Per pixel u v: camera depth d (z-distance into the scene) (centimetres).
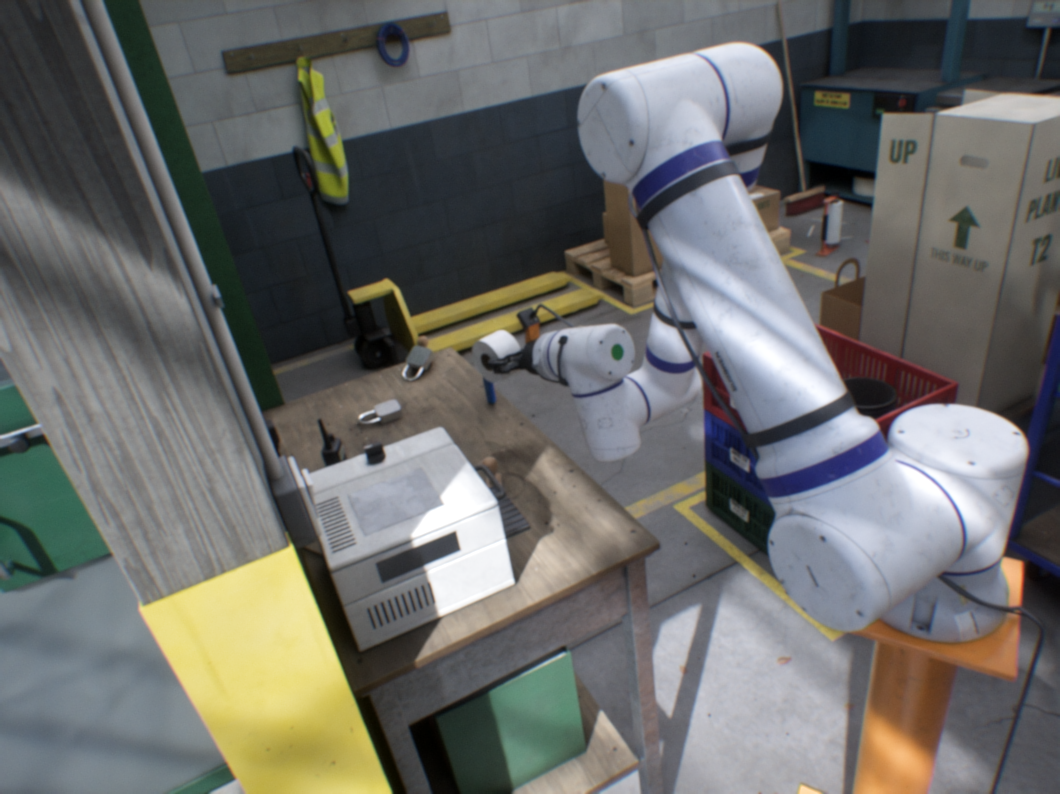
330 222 414.0
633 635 138.0
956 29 434.2
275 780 97.7
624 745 160.2
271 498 88.8
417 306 458.9
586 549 128.0
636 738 157.9
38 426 138.1
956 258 204.0
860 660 204.6
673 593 235.4
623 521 133.0
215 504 78.3
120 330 67.2
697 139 89.6
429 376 193.0
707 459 255.6
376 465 126.6
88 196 61.9
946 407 99.5
